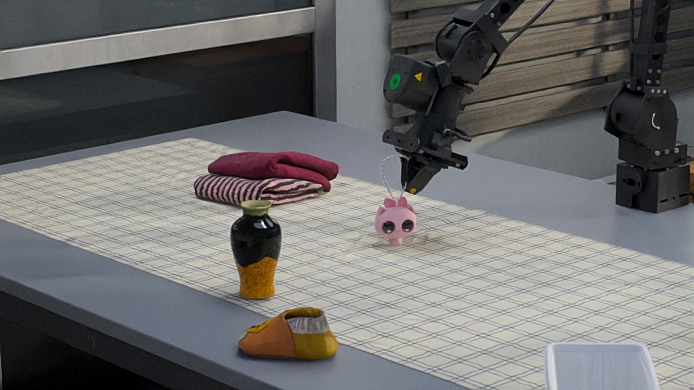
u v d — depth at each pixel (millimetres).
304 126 3343
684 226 2639
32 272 2434
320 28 3687
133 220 2693
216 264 2463
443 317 2229
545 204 2770
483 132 4119
